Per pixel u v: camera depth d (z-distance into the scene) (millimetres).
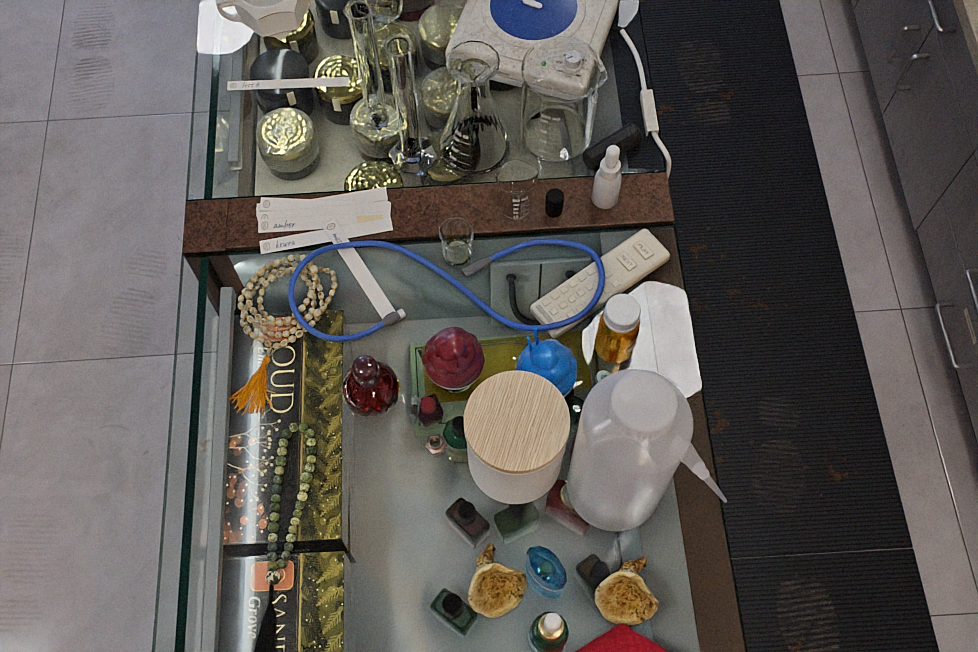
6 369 2044
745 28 2381
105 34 2409
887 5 2141
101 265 2143
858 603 1820
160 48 2389
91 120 2303
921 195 2034
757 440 1952
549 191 1145
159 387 2022
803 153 2230
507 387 945
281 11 1228
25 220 2193
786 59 2341
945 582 1838
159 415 1997
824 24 2387
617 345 1044
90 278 2130
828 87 2310
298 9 1247
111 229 2180
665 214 1167
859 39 2366
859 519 1884
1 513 1918
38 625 1829
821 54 2350
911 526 1881
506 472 918
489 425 930
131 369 2040
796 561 1853
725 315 2066
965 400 1907
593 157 1171
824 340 2039
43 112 2315
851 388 1994
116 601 1845
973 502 1899
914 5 2019
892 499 1899
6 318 2093
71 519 1911
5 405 2011
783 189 2192
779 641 1794
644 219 1164
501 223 1165
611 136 1185
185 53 2382
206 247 1158
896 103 2124
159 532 1898
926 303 2075
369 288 1130
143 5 2445
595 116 1241
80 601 1846
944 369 2013
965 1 1753
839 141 2247
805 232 2146
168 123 2297
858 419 1967
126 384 2026
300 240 1158
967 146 1843
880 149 2236
